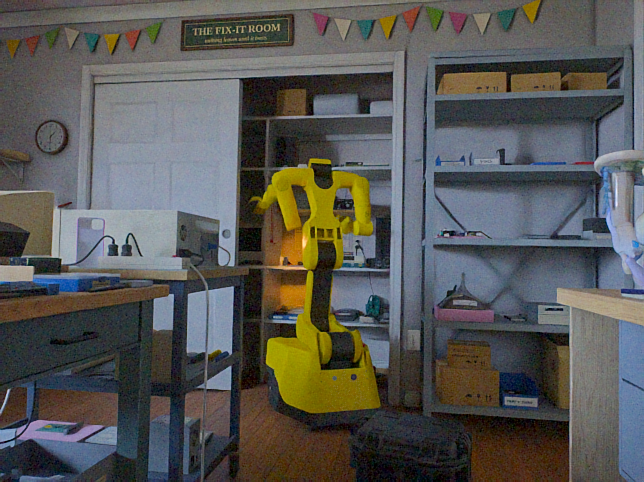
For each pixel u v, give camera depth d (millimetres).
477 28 2807
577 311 1178
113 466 1223
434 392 2533
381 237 3173
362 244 3631
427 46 2848
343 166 3471
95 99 3198
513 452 2138
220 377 2992
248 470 1903
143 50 3130
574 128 2703
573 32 2724
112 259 1391
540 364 2683
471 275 2759
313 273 2697
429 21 2852
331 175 2811
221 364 1645
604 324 1167
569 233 2686
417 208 2820
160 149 3113
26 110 3245
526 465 2004
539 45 2750
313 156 3716
